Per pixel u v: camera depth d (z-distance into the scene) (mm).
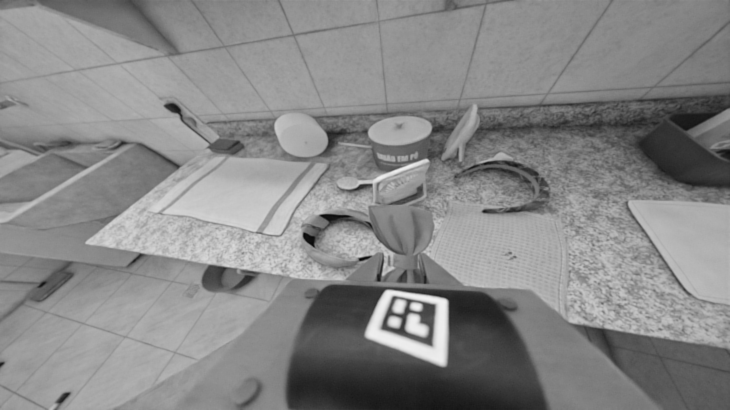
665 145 390
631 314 257
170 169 1096
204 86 607
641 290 272
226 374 52
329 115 635
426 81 491
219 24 447
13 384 1066
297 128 512
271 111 657
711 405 546
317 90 560
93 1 384
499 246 340
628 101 453
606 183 393
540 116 511
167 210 528
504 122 543
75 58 586
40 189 1028
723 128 340
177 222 499
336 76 515
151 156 1013
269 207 481
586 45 383
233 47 488
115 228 519
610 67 408
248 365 54
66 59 595
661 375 656
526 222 362
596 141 474
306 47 462
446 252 346
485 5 354
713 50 362
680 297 261
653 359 681
